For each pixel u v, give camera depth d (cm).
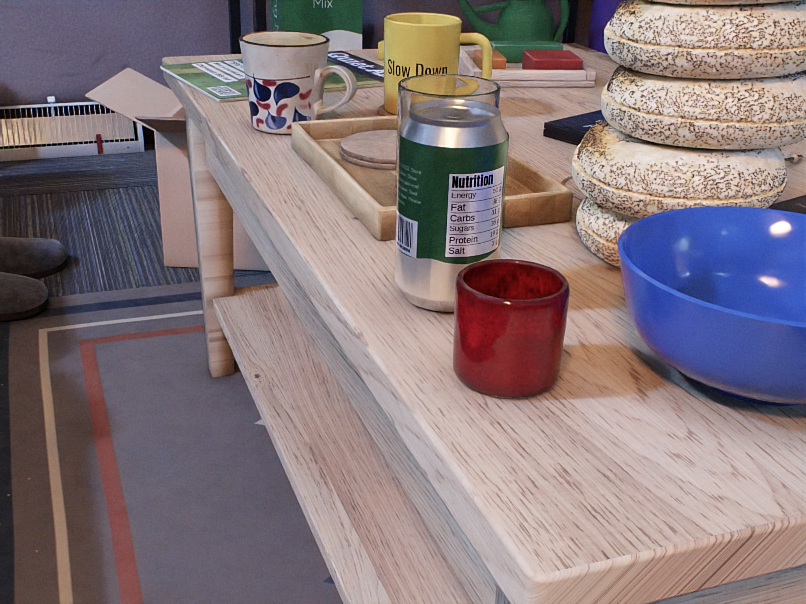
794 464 47.4
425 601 86.0
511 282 55.2
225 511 118.1
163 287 177.1
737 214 60.5
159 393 142.9
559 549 41.1
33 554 110.1
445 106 61.4
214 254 139.2
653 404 52.2
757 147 63.2
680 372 55.6
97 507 118.1
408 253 60.5
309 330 87.9
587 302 63.9
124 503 119.0
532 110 111.1
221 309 138.8
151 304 170.3
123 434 132.8
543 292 54.5
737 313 46.5
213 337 144.8
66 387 143.7
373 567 89.9
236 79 119.2
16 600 103.4
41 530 113.9
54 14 241.8
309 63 95.8
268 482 123.7
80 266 185.1
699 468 46.9
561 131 99.1
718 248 60.8
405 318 61.0
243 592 105.4
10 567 108.0
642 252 57.9
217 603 103.8
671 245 59.8
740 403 52.6
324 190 83.2
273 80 95.7
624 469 46.6
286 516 117.5
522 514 43.2
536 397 52.6
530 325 50.2
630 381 54.5
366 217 74.8
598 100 116.5
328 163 83.1
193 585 106.2
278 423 111.8
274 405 115.4
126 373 148.0
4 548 110.9
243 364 124.3
